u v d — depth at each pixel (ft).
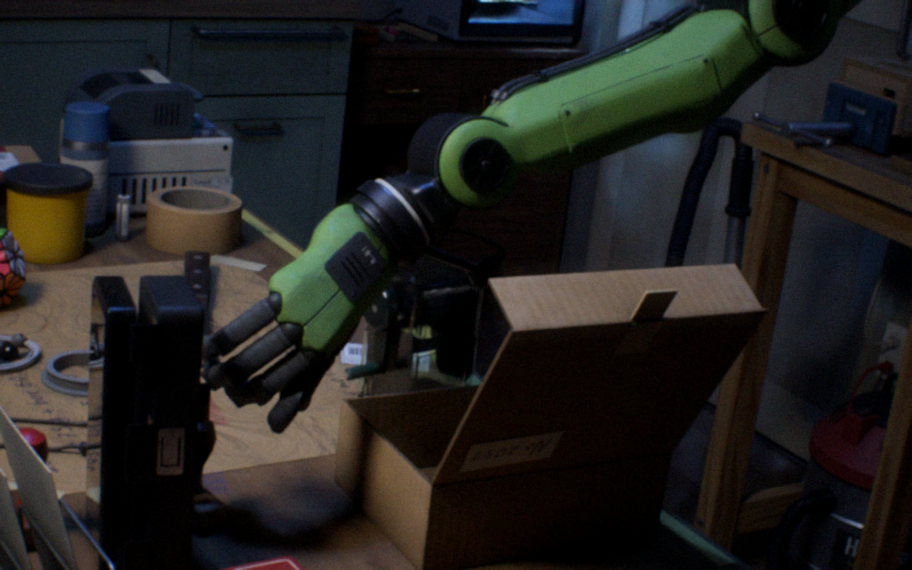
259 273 5.240
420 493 3.385
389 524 3.534
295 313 3.346
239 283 5.113
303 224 11.505
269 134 11.097
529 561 3.531
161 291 3.123
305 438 4.020
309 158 11.342
